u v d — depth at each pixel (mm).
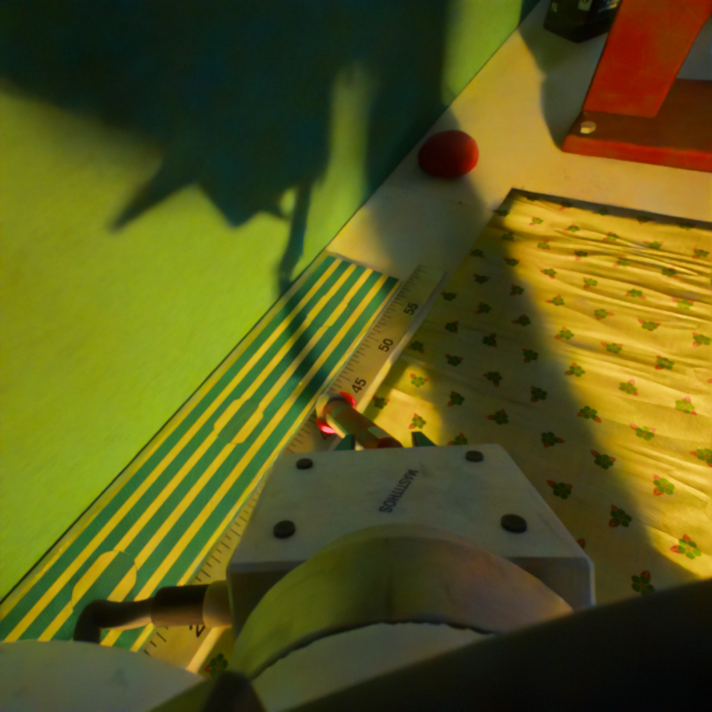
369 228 503
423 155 543
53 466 306
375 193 540
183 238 320
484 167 542
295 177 403
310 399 374
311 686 61
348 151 462
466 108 626
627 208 467
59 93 225
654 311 387
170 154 287
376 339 405
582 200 483
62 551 327
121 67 244
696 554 281
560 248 445
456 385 367
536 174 520
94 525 334
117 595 304
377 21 421
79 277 267
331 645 65
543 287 418
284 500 138
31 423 279
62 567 320
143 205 284
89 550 324
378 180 544
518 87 638
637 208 465
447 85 609
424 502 129
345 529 120
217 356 407
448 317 411
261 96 333
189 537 320
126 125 257
